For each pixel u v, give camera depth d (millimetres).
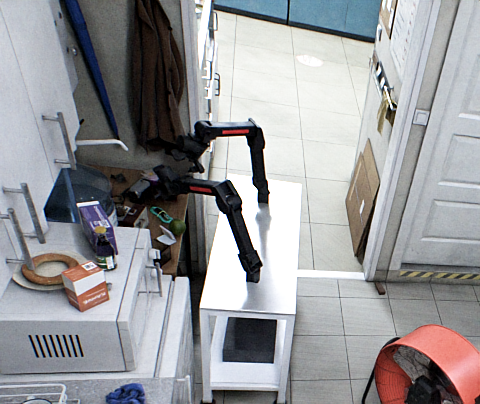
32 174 1385
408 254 3727
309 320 3351
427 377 2510
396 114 3052
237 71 5425
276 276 2487
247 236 2310
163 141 2709
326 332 3317
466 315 3750
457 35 2663
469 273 3901
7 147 1252
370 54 6636
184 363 2207
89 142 2061
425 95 2863
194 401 2774
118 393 1725
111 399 1700
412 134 3010
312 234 3947
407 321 3562
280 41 6202
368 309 3549
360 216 3844
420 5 2668
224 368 2699
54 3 2112
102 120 2630
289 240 2687
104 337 1732
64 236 1882
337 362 3175
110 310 1713
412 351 2463
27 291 1691
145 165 2827
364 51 6653
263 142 2571
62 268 1776
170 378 1830
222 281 2381
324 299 3511
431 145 3068
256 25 6335
